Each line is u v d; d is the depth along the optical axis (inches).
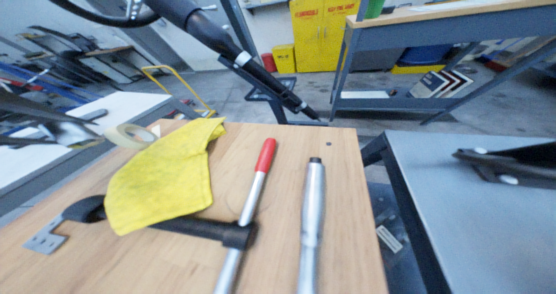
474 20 18.82
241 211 6.17
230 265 4.37
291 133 9.56
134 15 13.02
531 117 40.70
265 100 26.23
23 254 6.05
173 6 10.63
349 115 52.70
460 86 30.44
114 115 14.31
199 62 114.51
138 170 7.48
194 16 11.41
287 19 74.57
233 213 6.15
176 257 5.24
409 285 15.86
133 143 8.67
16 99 5.07
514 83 53.75
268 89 18.27
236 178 7.47
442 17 18.81
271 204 6.22
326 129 9.39
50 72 137.34
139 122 14.18
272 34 83.37
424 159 6.84
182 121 12.77
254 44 93.00
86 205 6.10
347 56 26.24
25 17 100.29
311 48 74.25
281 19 75.03
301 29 66.16
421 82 36.89
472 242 4.50
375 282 4.15
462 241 4.54
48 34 110.26
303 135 9.25
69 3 9.06
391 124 46.18
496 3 17.05
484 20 18.66
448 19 19.15
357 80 73.57
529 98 46.61
